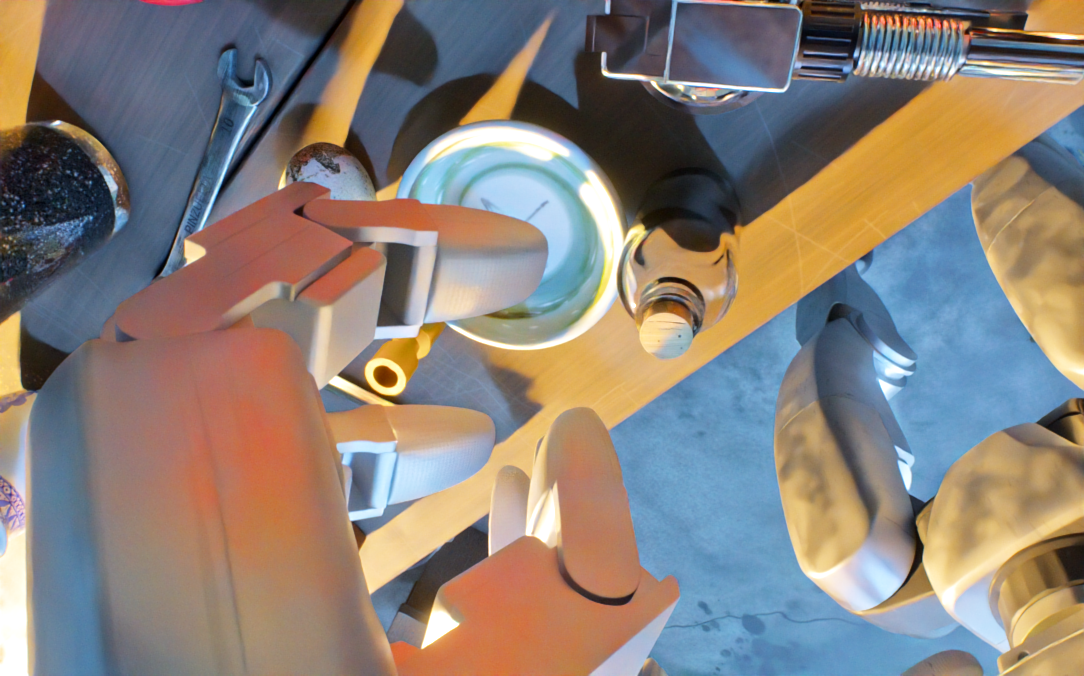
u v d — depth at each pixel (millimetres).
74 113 358
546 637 122
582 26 287
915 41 154
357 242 154
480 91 308
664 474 1450
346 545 98
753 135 291
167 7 322
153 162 361
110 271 400
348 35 309
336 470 108
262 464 98
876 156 285
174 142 353
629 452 1444
